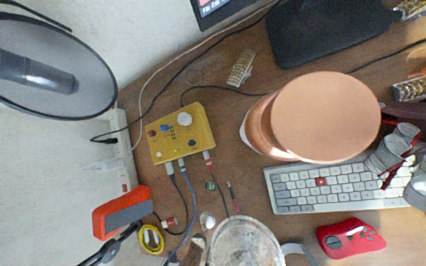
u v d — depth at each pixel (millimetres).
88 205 455
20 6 126
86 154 503
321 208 184
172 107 316
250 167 247
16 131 336
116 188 583
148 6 207
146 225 320
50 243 335
